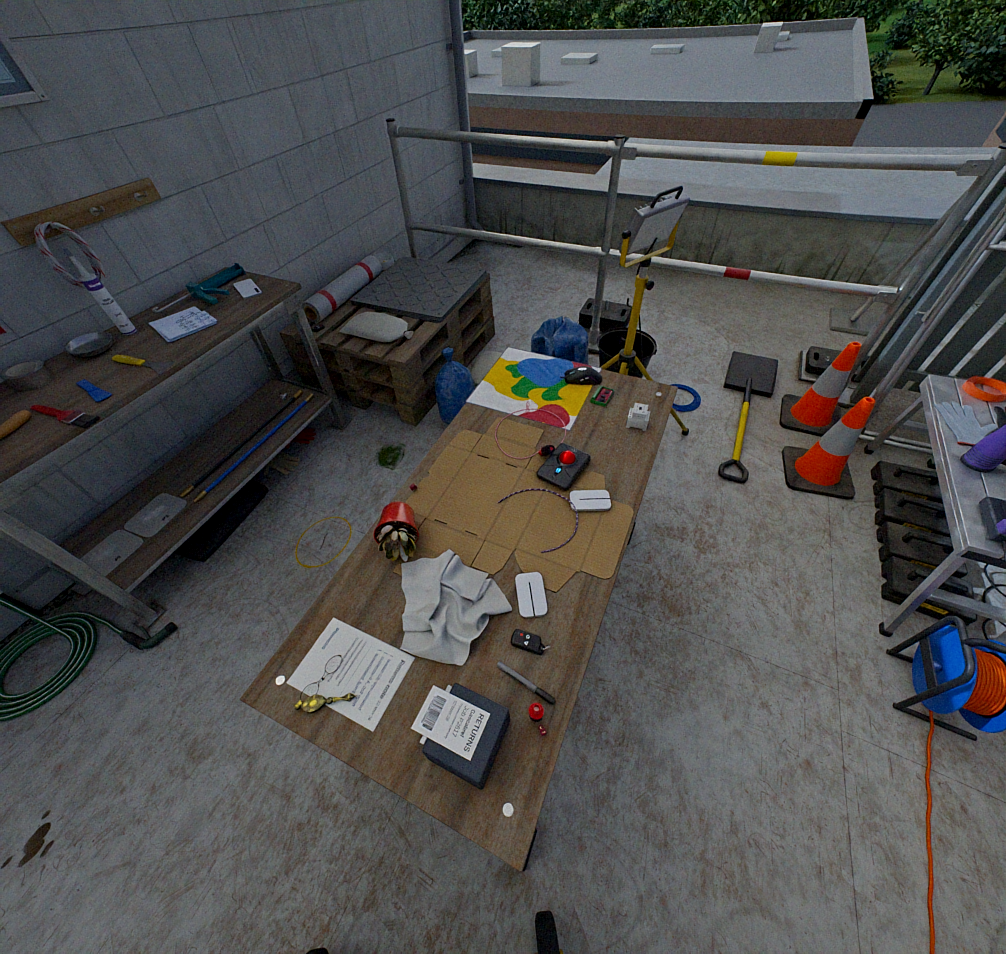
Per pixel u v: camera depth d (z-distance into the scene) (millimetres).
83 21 1585
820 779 1446
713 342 3016
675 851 1344
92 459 1931
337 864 1354
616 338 2739
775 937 1237
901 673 1641
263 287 2019
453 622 991
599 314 2862
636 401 1448
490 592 1035
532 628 977
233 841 1402
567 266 3817
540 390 1501
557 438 1352
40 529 1849
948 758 1480
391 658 946
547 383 1523
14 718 1666
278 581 1971
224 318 1853
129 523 1931
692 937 1238
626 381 1516
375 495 2266
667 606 1829
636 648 1725
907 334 2220
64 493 1881
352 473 2369
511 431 1375
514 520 1161
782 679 1635
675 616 1801
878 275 3263
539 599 1007
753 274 2344
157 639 1795
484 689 899
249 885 1338
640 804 1415
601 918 1262
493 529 1145
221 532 2113
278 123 2243
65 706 1680
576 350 2647
